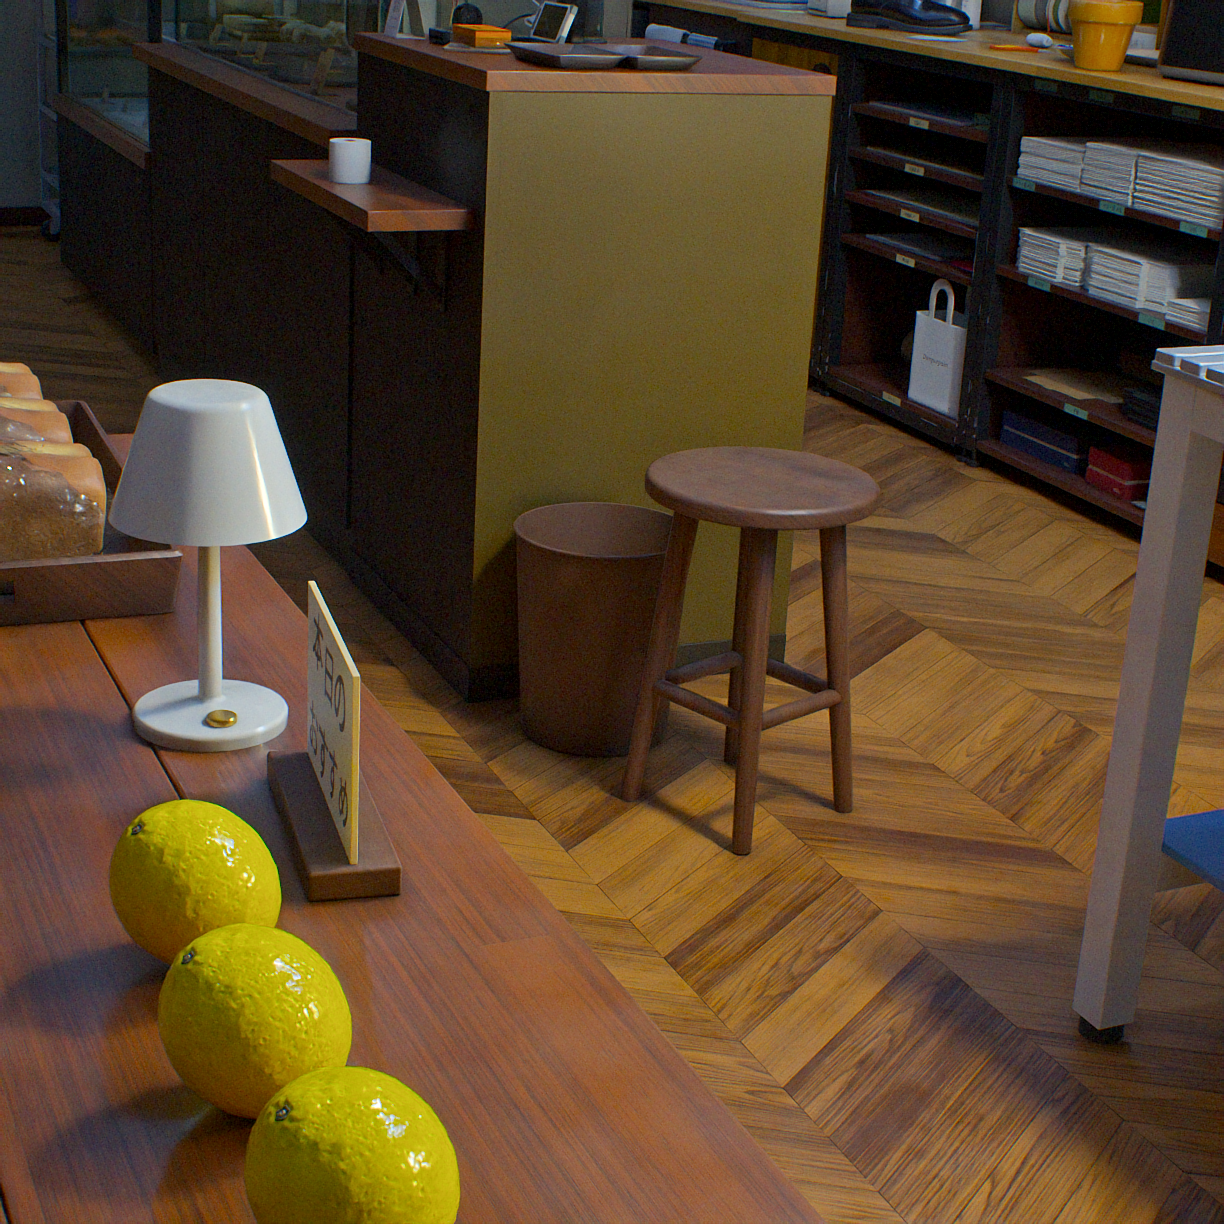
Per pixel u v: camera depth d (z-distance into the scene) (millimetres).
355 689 843
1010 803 2796
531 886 890
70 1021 767
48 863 885
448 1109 727
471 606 2981
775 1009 2250
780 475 2610
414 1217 606
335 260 3414
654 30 5581
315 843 886
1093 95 3933
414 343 3106
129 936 829
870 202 4704
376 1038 768
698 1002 2255
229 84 3817
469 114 2813
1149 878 2162
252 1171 609
